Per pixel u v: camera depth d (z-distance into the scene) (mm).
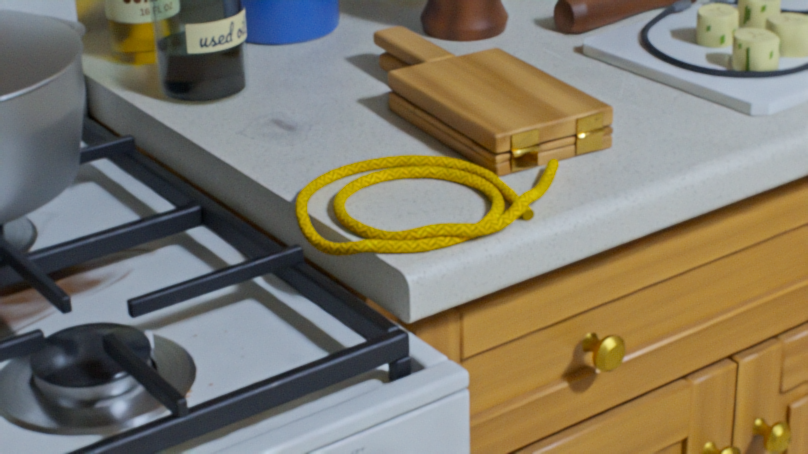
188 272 1182
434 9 1493
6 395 1025
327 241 1117
